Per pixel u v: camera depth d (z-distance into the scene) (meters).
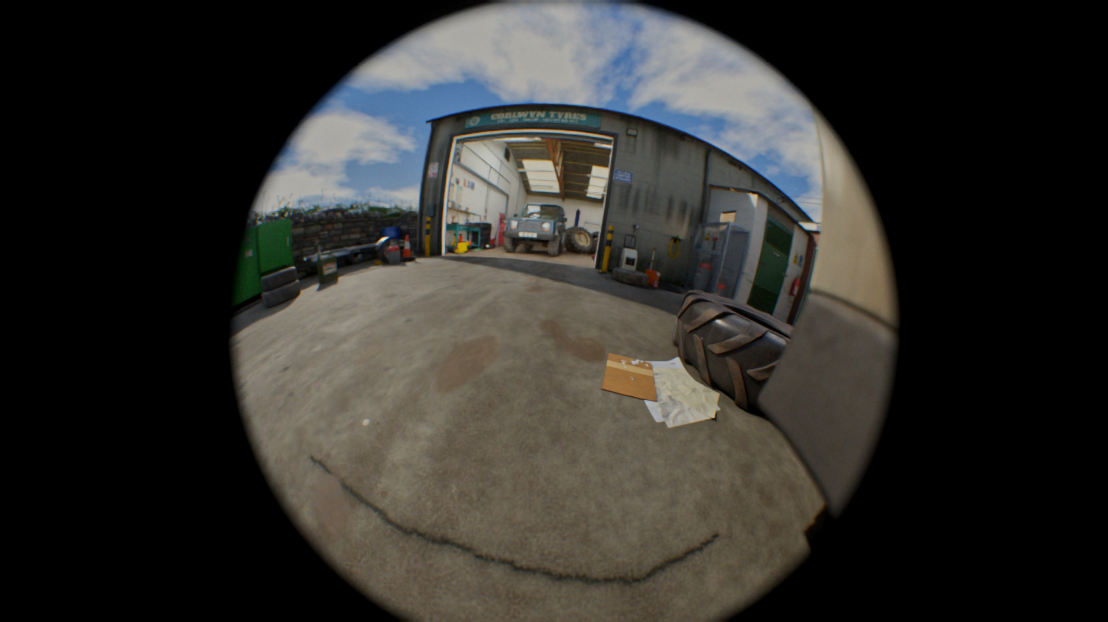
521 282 2.124
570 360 0.852
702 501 0.301
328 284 1.491
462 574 0.143
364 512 0.162
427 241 3.879
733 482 0.328
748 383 0.577
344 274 2.045
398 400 0.474
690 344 0.882
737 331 0.626
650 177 3.441
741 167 2.829
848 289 0.065
